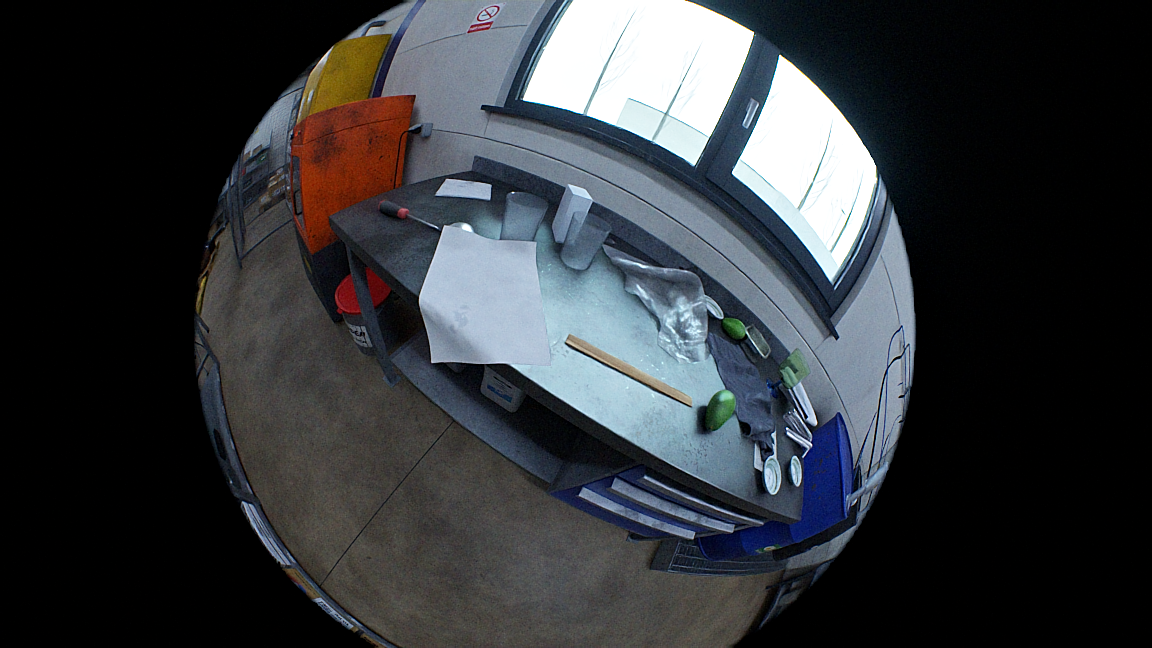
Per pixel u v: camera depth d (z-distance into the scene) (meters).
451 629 0.333
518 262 0.498
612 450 0.582
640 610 0.572
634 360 0.424
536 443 0.982
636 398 0.371
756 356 0.569
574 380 0.358
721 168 0.518
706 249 0.670
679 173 0.551
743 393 0.476
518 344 0.366
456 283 0.406
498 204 0.668
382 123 0.615
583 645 0.376
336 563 0.320
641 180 0.647
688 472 0.305
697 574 0.646
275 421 0.574
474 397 1.026
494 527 0.815
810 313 0.535
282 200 1.612
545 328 0.404
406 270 0.388
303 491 0.476
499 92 0.608
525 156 0.755
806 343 0.597
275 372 0.717
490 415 0.999
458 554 0.670
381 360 0.916
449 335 0.356
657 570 0.743
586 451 0.785
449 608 0.438
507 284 0.444
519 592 0.608
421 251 0.432
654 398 0.383
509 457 0.906
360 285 0.621
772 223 0.515
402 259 0.402
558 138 0.667
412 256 0.415
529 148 0.729
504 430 0.976
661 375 0.422
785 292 0.573
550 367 0.360
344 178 0.653
